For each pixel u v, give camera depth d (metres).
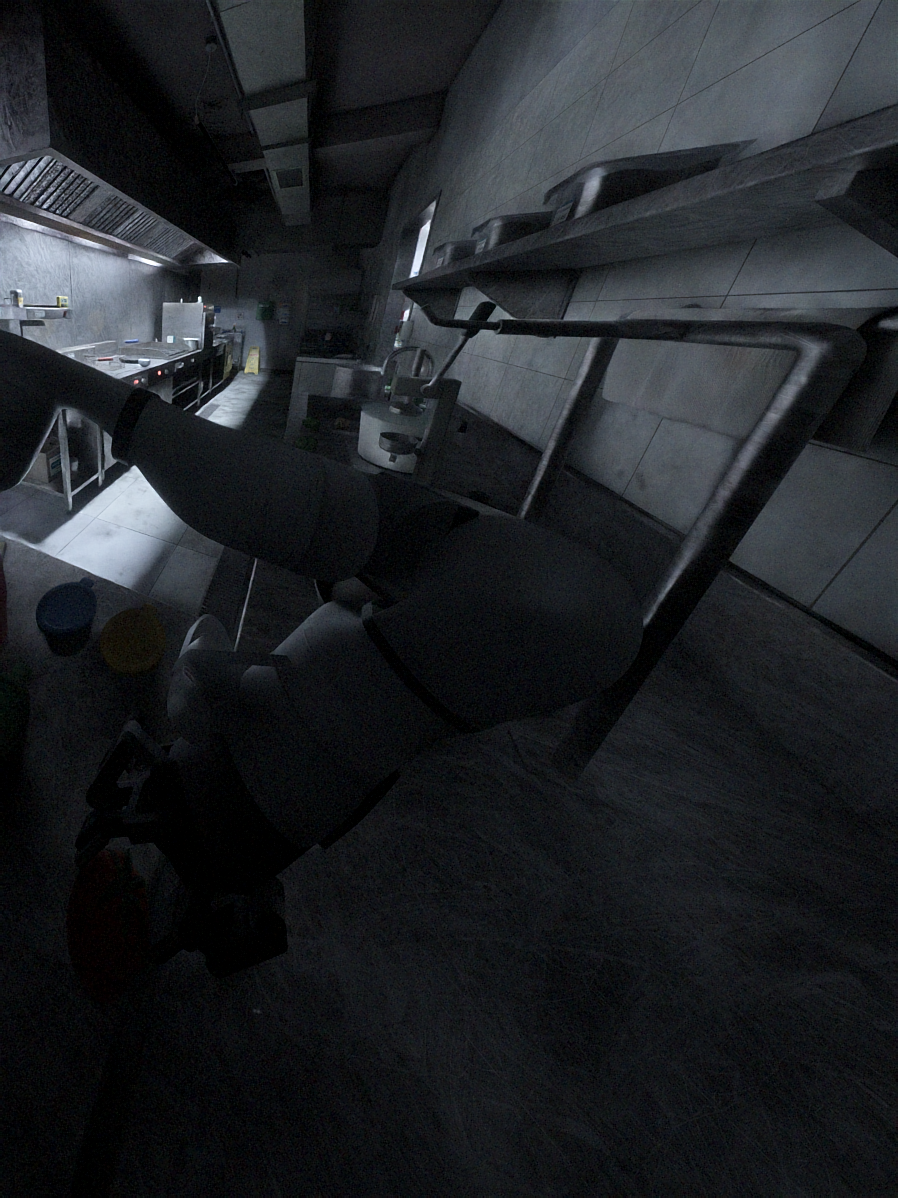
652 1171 0.204
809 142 0.285
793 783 0.375
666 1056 0.235
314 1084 0.225
